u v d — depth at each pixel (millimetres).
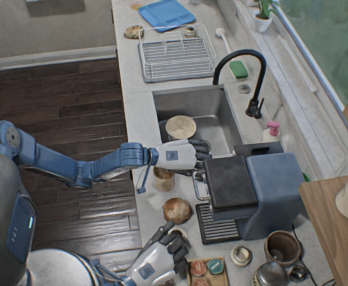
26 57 3055
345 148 1163
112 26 2980
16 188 1004
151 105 1602
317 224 779
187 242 1212
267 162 1062
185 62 1753
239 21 1815
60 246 2122
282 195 994
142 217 1267
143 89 1663
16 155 1135
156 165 1210
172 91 1685
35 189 2359
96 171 1356
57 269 1760
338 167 1100
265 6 1441
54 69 3097
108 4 2812
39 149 1237
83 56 3154
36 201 2305
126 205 2303
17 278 1013
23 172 2439
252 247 1204
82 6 2784
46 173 1311
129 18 2019
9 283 985
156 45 1865
